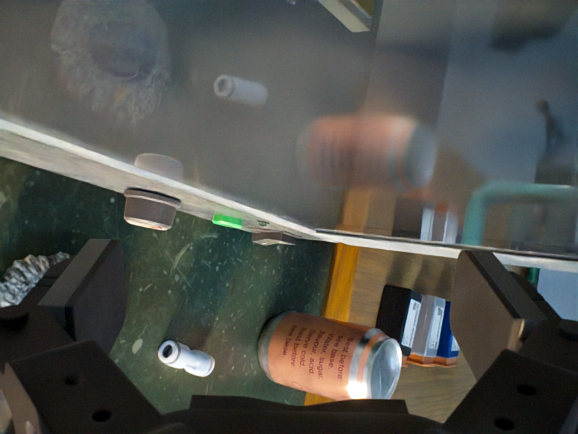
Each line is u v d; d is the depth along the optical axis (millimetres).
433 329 727
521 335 114
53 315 110
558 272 2233
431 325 722
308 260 597
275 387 571
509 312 115
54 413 72
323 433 80
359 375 478
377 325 676
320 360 496
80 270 124
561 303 2206
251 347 537
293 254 576
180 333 465
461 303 144
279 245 557
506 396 79
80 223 385
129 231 418
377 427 82
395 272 708
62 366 81
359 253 638
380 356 492
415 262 751
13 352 93
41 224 363
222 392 511
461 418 74
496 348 121
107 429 70
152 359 444
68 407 73
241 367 528
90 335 121
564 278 2217
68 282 119
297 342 513
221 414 83
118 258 142
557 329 107
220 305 499
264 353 529
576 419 87
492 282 127
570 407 77
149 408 74
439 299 735
